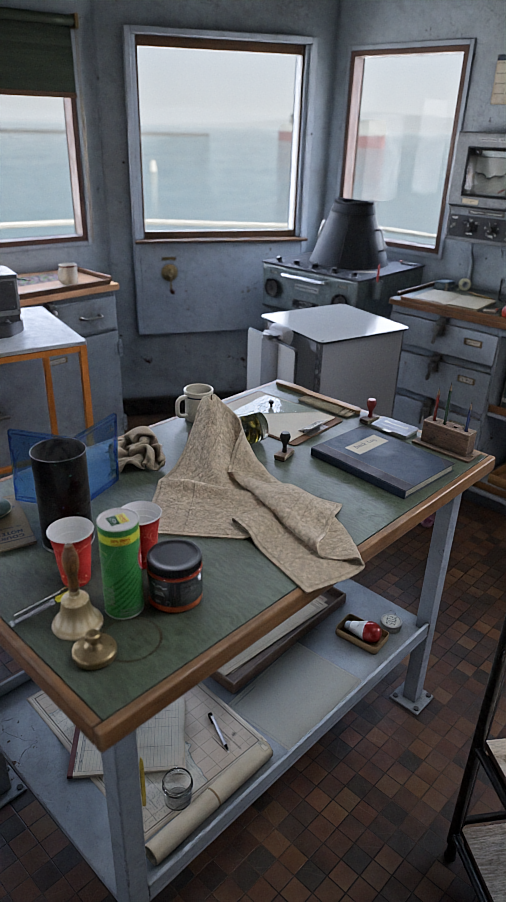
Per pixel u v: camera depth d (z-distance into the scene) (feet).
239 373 13.121
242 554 4.118
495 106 9.486
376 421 5.907
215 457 4.953
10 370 9.351
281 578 3.912
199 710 5.297
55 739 5.019
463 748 6.177
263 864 5.163
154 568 3.500
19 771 4.767
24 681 5.502
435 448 5.489
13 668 6.918
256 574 3.940
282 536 4.288
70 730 5.092
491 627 7.684
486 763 4.329
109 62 10.165
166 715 5.204
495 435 10.026
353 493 4.835
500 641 4.030
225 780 4.588
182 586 3.525
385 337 8.595
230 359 12.933
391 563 8.754
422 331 9.664
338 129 11.386
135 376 12.562
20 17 9.092
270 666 5.748
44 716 5.207
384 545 4.410
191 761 4.877
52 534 3.722
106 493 4.741
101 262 11.400
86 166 10.622
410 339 9.849
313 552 4.137
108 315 10.249
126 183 11.000
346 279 9.807
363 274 10.081
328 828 5.441
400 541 9.223
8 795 5.600
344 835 5.391
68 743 4.988
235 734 5.102
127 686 3.138
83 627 3.420
